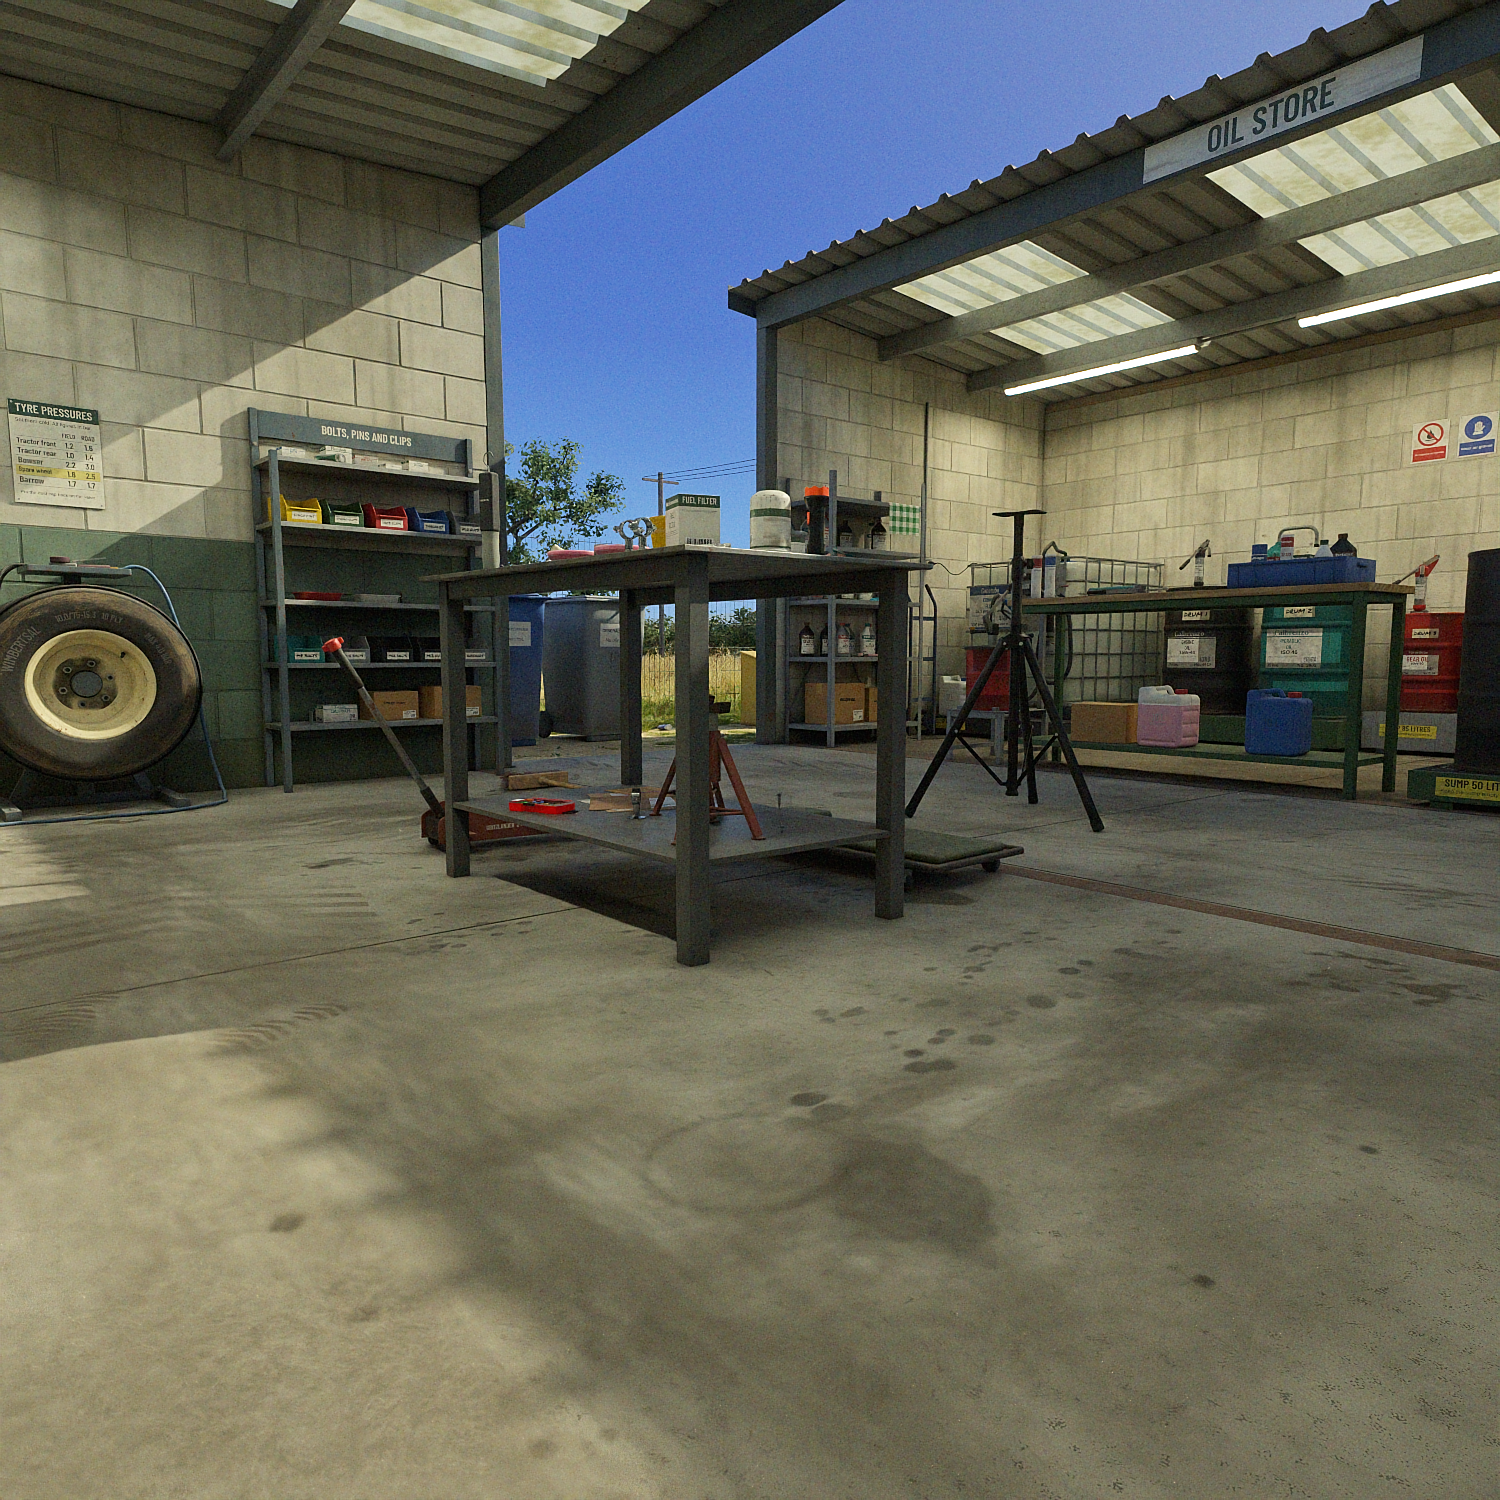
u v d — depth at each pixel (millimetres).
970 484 8431
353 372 5132
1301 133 4480
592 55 4258
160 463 4642
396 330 5246
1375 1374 962
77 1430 896
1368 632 7192
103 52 4106
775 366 7059
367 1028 1805
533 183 5058
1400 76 4165
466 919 2528
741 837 2415
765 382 7019
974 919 2530
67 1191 1279
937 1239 1160
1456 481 6772
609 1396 922
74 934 2406
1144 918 2548
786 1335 1001
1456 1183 1302
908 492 7977
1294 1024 1836
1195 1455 863
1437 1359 984
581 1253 1129
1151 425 8267
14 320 4296
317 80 4356
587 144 4689
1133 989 2014
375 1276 1097
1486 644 4274
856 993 1982
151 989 2022
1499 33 3934
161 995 1987
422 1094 1537
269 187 4848
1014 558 3994
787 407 7153
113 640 4207
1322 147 4929
